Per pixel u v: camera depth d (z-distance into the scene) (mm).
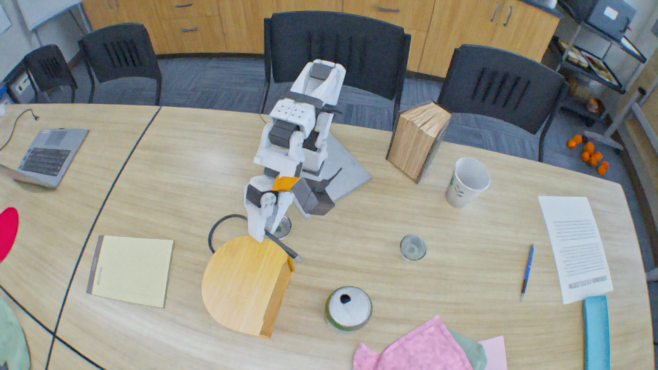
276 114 386
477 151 678
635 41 1328
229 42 1948
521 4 1261
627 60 1496
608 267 482
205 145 680
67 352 379
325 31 866
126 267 496
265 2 1647
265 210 392
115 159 658
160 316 455
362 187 617
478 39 1562
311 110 388
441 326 446
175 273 505
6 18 1253
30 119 787
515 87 819
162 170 638
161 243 530
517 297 473
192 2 1672
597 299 436
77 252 509
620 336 376
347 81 1003
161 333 437
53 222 546
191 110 751
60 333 398
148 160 655
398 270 518
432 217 578
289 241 550
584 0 1134
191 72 2068
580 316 428
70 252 507
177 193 604
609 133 1556
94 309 444
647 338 349
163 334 436
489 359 403
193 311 467
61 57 921
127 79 2084
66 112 786
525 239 543
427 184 622
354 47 890
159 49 2048
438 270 515
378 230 563
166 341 430
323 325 463
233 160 654
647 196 1319
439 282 502
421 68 1866
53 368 349
